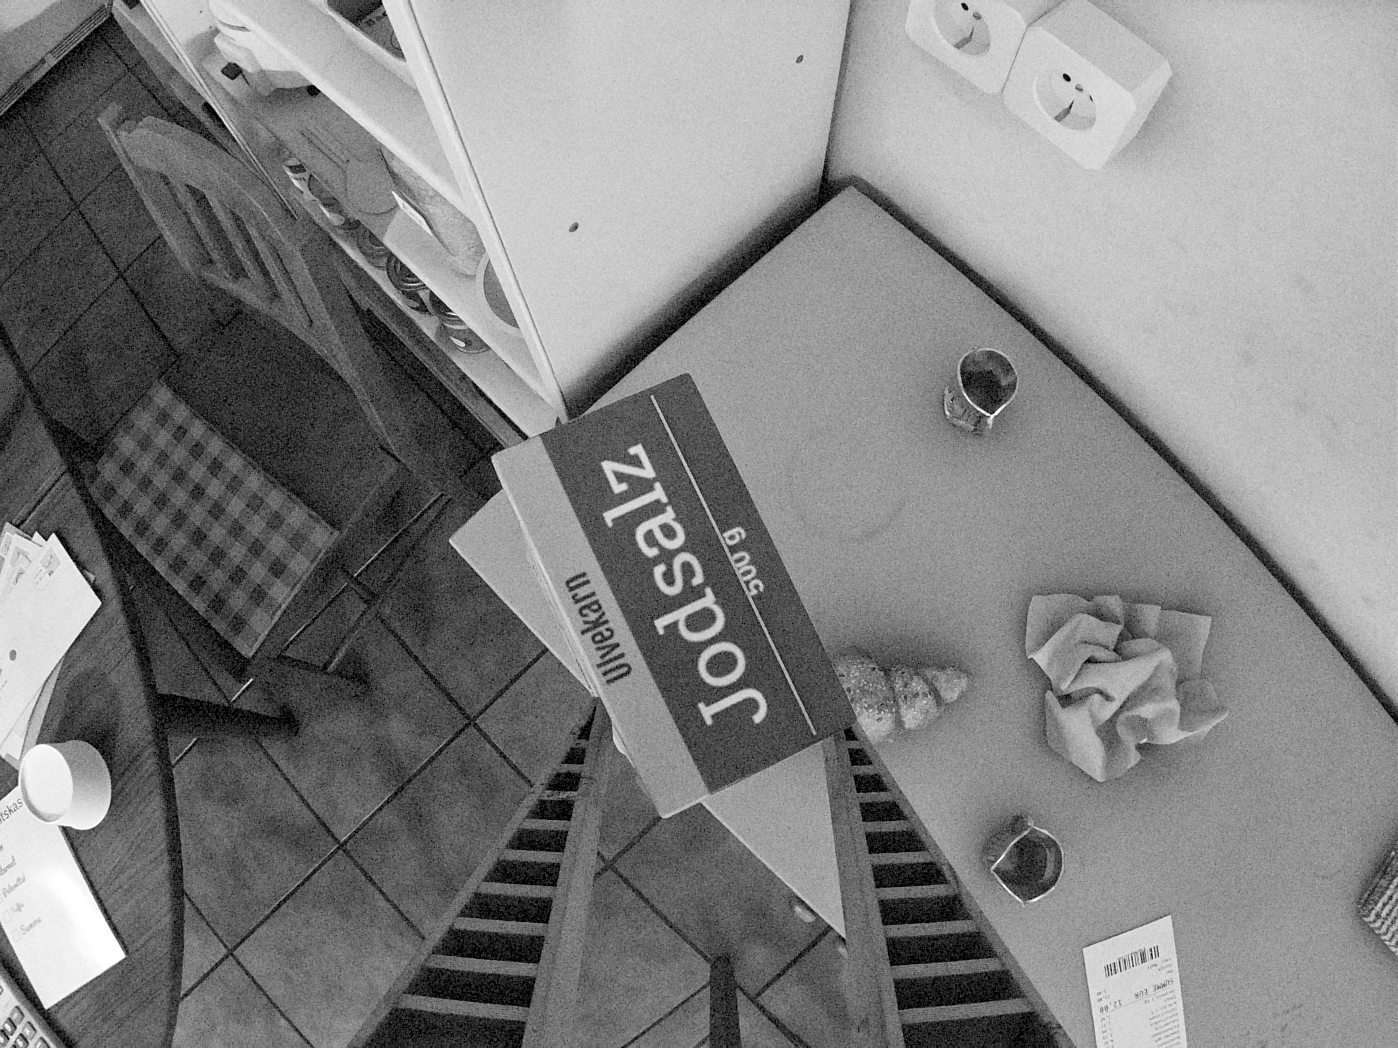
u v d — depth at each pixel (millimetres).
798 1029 1336
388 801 1449
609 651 158
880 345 671
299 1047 1335
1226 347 523
